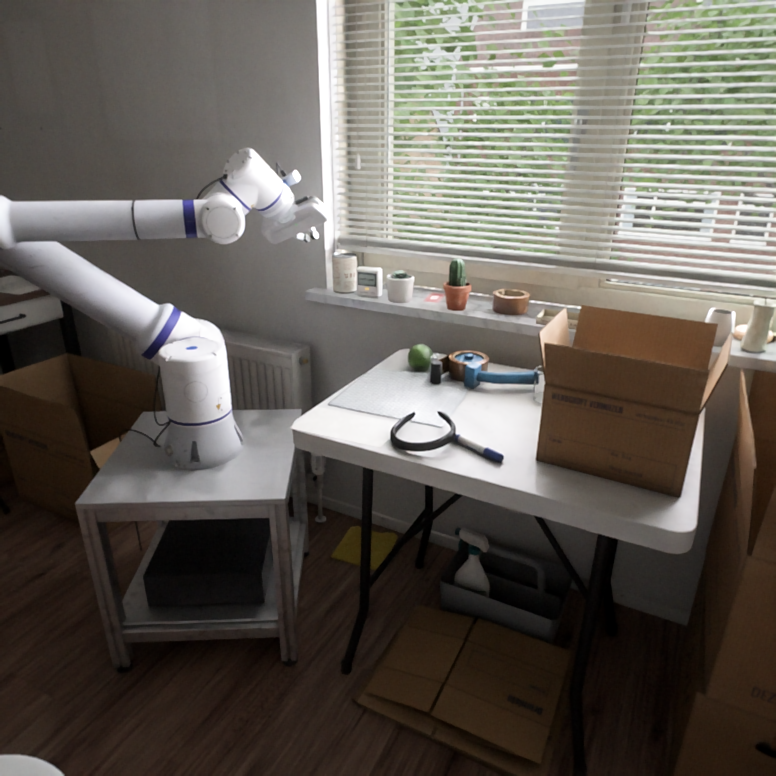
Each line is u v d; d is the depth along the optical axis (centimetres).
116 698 148.6
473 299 179.4
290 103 173.6
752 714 110.0
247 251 199.7
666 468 103.7
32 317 225.7
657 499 104.1
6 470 235.3
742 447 118.6
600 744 138.4
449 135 161.9
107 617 148.0
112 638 150.7
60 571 190.7
